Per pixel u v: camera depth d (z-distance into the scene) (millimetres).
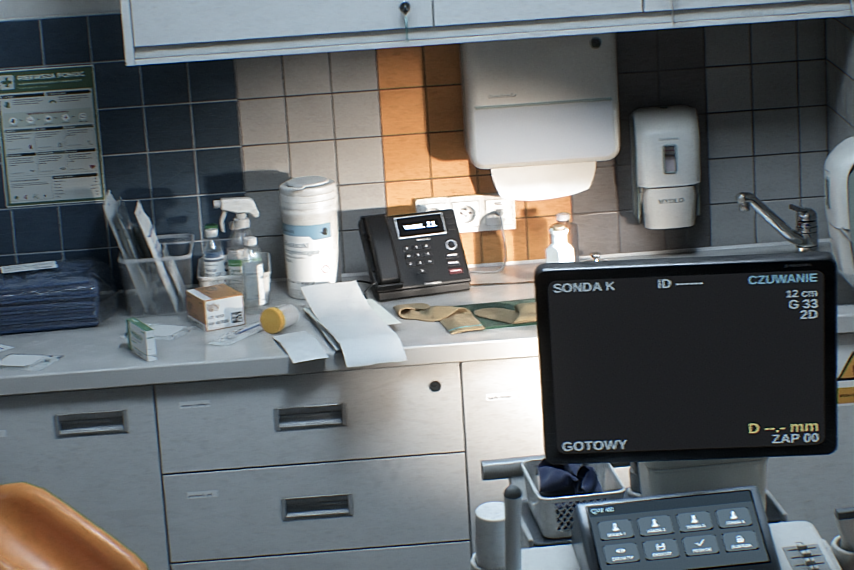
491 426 4979
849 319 4945
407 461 4988
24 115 5346
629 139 5436
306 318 5157
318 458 4975
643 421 3704
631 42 5383
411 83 5378
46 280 5210
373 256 5274
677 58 5398
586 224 5477
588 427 3713
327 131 5394
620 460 3733
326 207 5259
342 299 5170
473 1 5018
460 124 5406
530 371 4956
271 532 5008
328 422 4962
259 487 4984
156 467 4961
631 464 4077
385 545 5029
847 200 4882
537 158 5302
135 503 4977
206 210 5422
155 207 5414
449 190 5441
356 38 5036
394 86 5378
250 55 5021
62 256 5430
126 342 5062
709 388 3675
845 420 5018
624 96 5412
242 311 5130
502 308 5112
